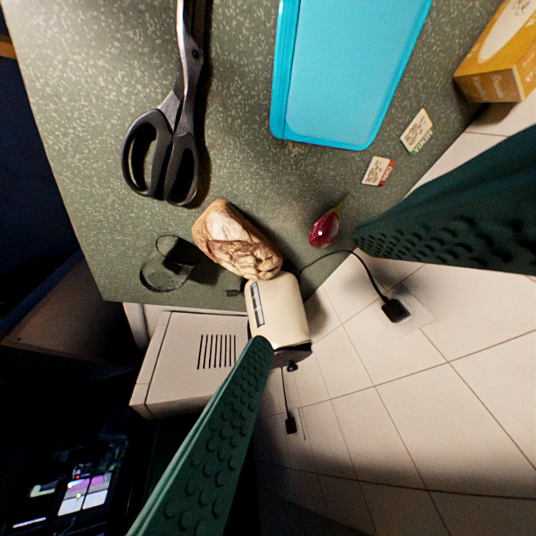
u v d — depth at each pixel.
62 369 0.650
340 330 0.419
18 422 1.339
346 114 0.210
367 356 0.342
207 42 0.147
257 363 0.077
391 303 0.291
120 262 0.302
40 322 0.553
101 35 0.128
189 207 0.259
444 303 0.248
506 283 0.195
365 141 0.240
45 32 0.118
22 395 1.457
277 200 0.284
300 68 0.170
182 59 0.145
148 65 0.148
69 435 1.912
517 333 0.180
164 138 0.183
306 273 0.459
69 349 0.601
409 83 0.201
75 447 2.317
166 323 0.474
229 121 0.195
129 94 0.159
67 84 0.143
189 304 0.445
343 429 0.355
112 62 0.141
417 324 0.268
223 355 0.489
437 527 0.197
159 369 0.390
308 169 0.257
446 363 0.232
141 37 0.135
